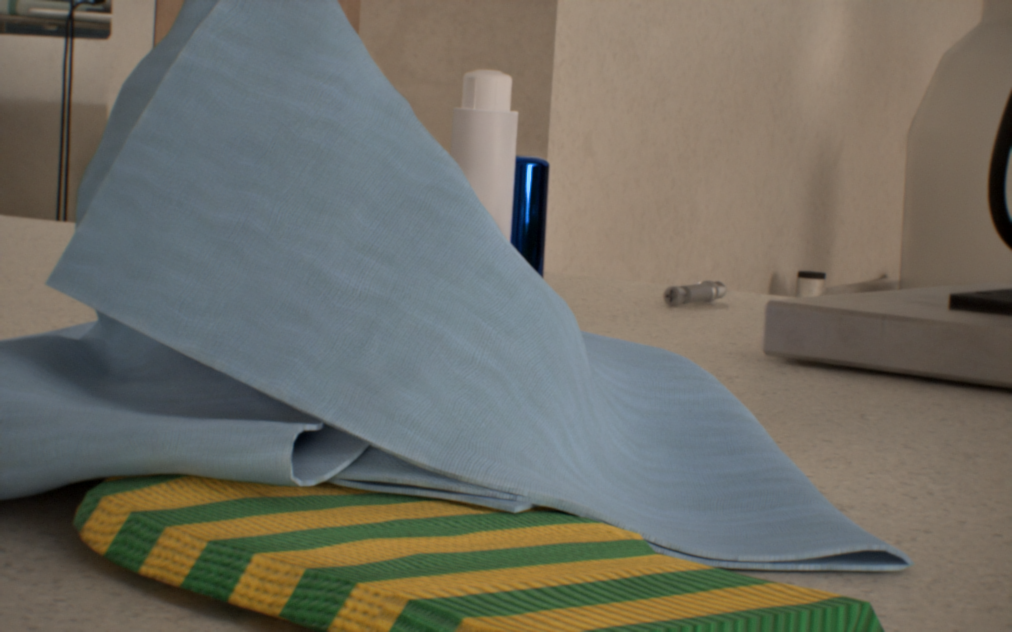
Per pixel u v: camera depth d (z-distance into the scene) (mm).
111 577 345
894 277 1837
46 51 4799
